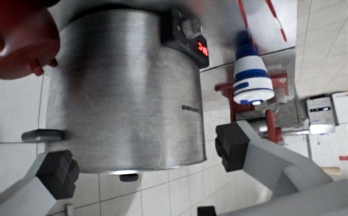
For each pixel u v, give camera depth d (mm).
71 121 214
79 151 205
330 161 4296
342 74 2742
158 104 230
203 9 276
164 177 862
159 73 240
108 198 593
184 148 243
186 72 275
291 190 52
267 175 69
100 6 254
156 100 230
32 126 434
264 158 68
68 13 260
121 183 651
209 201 1228
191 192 1046
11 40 140
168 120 234
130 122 213
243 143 72
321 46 1836
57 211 450
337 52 1977
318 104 4121
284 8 267
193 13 285
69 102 220
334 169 559
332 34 1607
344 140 4177
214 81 635
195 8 273
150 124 221
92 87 217
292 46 389
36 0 161
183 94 259
